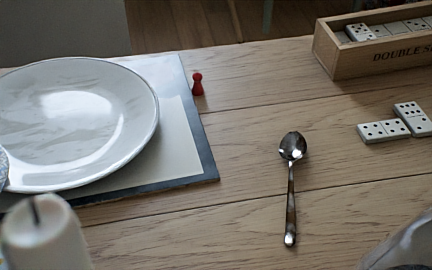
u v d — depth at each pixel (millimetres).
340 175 471
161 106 539
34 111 524
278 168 478
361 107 543
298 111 539
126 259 406
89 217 437
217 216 437
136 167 473
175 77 577
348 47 547
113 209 443
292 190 446
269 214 438
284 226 429
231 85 574
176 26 2086
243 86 572
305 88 569
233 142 505
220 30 2063
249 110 541
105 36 1030
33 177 449
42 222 148
